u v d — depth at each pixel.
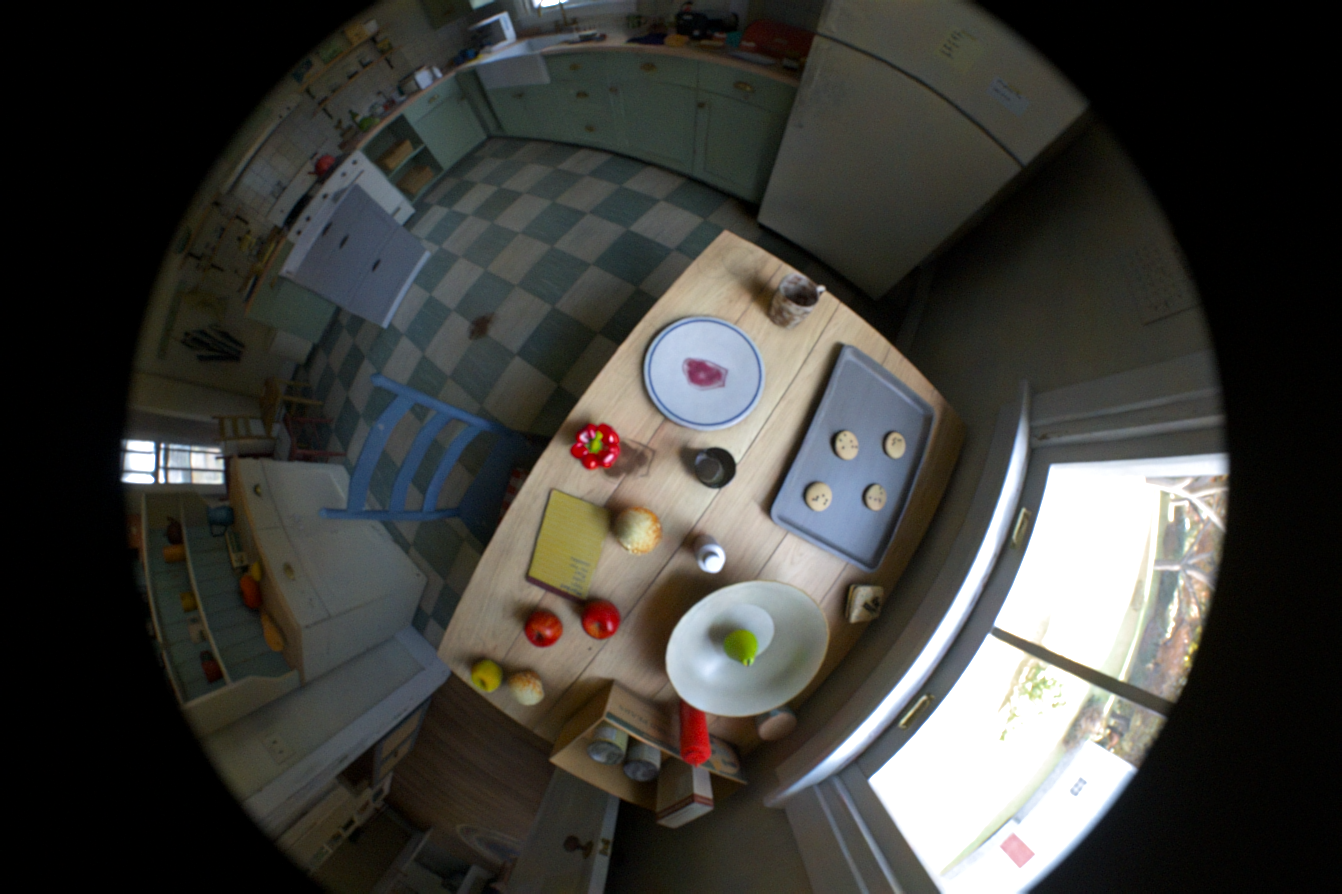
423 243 1.390
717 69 0.556
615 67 0.642
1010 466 0.380
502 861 1.161
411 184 1.297
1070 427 0.270
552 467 0.579
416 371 1.353
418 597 1.285
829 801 0.303
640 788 0.475
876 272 1.100
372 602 0.887
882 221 0.833
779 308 0.531
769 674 0.528
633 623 0.569
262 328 0.817
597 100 0.901
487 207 1.396
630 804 0.708
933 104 0.247
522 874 0.331
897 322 1.365
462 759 1.257
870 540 0.572
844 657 0.594
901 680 0.368
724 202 1.391
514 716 0.557
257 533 0.461
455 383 1.349
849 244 1.064
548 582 0.563
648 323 0.590
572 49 0.513
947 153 0.377
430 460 1.335
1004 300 0.566
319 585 0.666
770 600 0.544
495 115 1.164
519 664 0.563
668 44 0.470
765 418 0.583
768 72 0.488
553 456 0.580
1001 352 0.549
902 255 0.911
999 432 0.473
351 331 1.369
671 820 0.360
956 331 0.835
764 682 0.521
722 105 0.750
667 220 1.383
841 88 0.391
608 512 0.568
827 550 0.552
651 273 1.369
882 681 0.433
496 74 0.650
